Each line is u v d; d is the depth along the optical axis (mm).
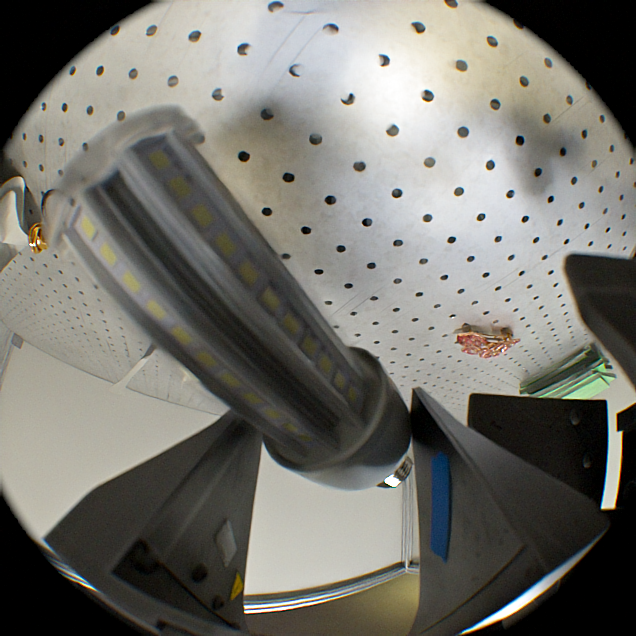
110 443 409
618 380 311
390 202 126
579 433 55
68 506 256
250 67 67
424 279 176
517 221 122
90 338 281
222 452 56
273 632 920
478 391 412
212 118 86
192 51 54
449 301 196
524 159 87
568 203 99
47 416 324
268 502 554
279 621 1124
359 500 690
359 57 63
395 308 213
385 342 255
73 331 267
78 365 407
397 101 79
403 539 674
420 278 175
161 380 402
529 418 66
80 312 223
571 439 55
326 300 201
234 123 90
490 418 71
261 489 564
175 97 72
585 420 56
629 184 57
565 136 64
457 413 562
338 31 53
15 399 269
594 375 239
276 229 145
